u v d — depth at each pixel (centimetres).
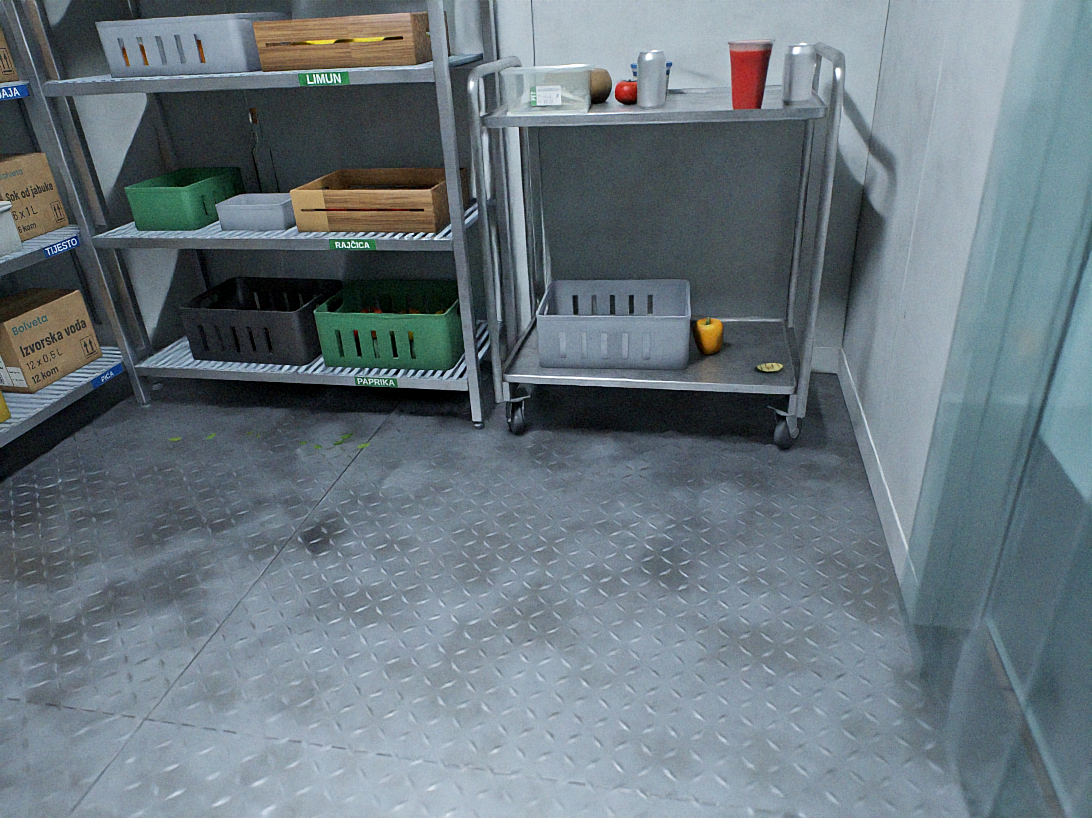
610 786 118.1
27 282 259.9
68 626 156.2
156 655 147.7
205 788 121.4
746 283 233.5
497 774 120.9
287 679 140.6
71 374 231.4
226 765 125.0
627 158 223.4
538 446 210.5
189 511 191.0
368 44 182.0
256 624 153.9
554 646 144.5
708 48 206.0
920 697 129.8
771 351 209.6
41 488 204.4
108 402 249.5
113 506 194.8
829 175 163.2
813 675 135.2
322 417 232.4
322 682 139.6
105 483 204.9
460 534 176.9
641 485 190.8
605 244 236.7
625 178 226.2
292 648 147.5
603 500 186.0
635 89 185.2
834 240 222.5
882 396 179.6
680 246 232.3
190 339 232.9
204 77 188.3
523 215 237.6
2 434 199.8
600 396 235.3
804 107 158.7
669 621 148.7
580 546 170.7
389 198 198.4
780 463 196.6
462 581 162.3
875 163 200.9
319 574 166.8
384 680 139.2
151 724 133.1
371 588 161.8
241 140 244.7
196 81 189.1
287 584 164.3
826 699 130.5
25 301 225.3
